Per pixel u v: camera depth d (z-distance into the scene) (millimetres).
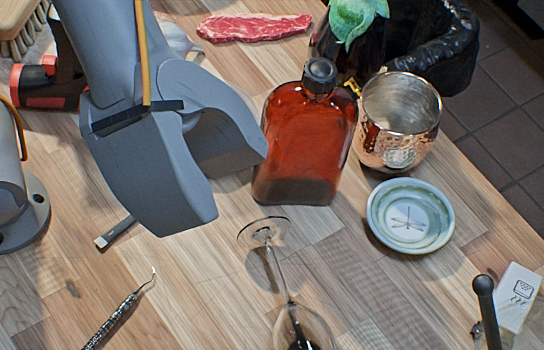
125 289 987
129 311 974
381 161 1052
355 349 977
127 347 953
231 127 743
